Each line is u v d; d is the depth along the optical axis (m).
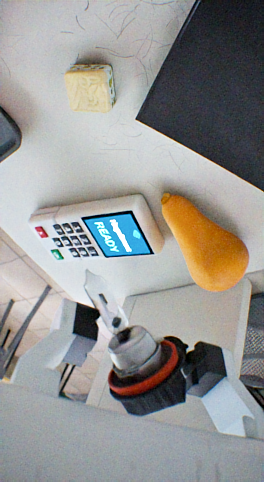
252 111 0.321
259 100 0.312
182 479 0.097
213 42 0.289
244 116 0.327
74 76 0.334
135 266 0.540
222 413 0.147
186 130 0.355
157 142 0.387
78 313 0.141
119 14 0.303
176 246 0.486
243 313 0.452
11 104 0.404
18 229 0.561
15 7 0.321
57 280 0.627
